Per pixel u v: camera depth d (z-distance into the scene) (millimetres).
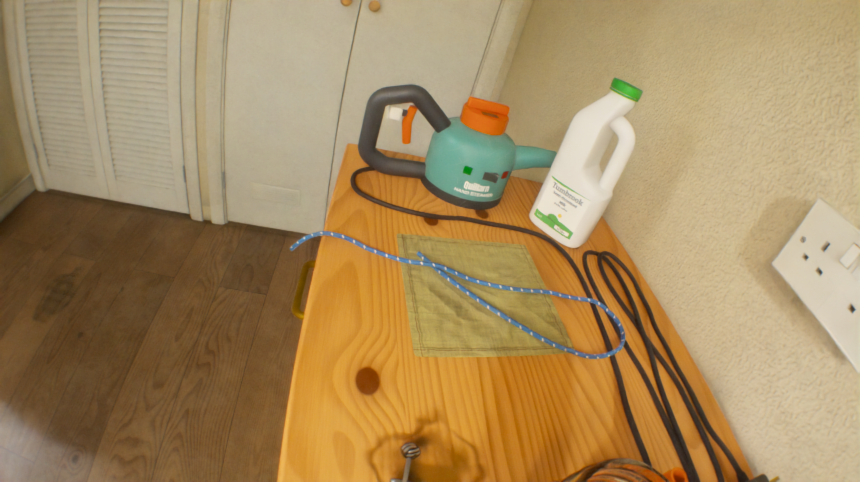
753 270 364
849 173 253
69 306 960
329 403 260
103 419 757
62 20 898
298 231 1636
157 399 882
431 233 466
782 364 302
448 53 1251
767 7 344
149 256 1273
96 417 750
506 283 427
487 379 317
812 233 270
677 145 514
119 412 797
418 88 474
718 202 430
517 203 591
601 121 444
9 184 1085
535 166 565
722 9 421
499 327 370
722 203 423
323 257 380
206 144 1317
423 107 486
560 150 495
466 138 492
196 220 1517
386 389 284
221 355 1081
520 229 522
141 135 1265
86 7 902
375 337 321
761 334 337
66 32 934
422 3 1137
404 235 446
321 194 1537
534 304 411
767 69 355
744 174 391
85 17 922
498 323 374
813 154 297
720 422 329
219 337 1129
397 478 224
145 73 1118
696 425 318
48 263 1036
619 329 406
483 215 533
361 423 254
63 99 1082
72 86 1065
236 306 1250
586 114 456
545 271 468
